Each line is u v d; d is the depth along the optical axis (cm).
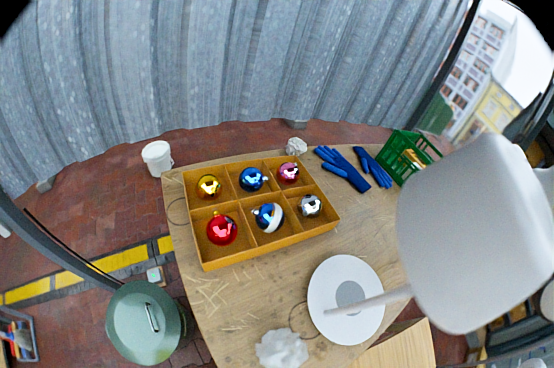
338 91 47.8
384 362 30.3
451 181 9.2
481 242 6.4
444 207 9.6
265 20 23.1
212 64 28.0
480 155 6.6
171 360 75.0
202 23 19.3
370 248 41.8
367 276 35.2
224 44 25.2
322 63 37.1
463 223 7.8
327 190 49.8
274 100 43.4
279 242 33.3
